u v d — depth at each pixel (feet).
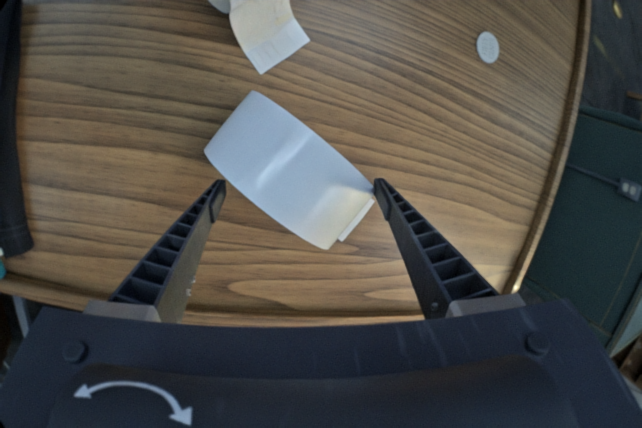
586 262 4.066
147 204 0.722
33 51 0.475
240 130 0.536
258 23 0.639
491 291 0.335
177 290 0.356
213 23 0.634
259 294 0.912
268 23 0.656
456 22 0.829
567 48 1.020
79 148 0.613
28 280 0.629
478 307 0.298
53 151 0.586
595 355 0.187
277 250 0.885
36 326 0.186
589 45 4.470
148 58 0.610
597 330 3.615
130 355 0.188
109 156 0.650
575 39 1.023
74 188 0.636
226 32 0.653
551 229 4.741
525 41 0.935
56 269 0.671
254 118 0.530
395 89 0.842
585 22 0.970
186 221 0.477
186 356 0.195
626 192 3.444
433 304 0.347
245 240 0.844
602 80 4.910
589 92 4.828
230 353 0.202
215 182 0.587
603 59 4.753
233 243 0.835
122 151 0.659
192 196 0.758
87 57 0.548
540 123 1.081
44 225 0.626
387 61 0.807
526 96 1.013
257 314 0.897
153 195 0.721
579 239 4.236
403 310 1.132
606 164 3.868
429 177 0.976
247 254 0.859
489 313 0.239
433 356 0.206
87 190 0.652
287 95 0.756
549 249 4.729
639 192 3.242
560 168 1.153
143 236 0.743
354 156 0.869
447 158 0.976
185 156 0.720
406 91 0.855
